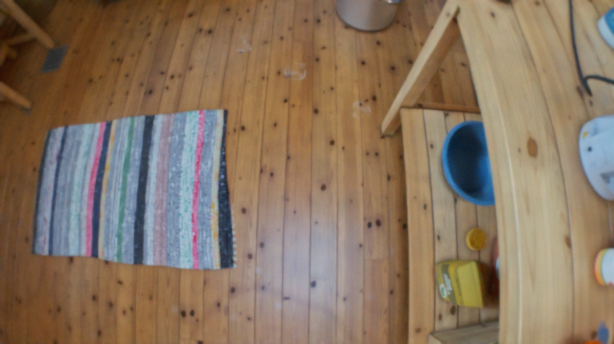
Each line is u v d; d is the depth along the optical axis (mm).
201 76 1163
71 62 1204
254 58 1185
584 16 405
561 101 344
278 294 946
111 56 1203
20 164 1054
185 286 944
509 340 279
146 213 1004
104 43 1228
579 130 332
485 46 363
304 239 996
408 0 1297
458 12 476
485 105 419
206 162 1058
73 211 998
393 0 1056
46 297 901
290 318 924
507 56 360
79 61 1203
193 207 1014
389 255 984
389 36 1227
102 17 1282
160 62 1186
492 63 355
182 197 1023
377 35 1227
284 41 1210
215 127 1095
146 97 1138
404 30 1240
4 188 1020
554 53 369
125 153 1065
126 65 1186
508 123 331
